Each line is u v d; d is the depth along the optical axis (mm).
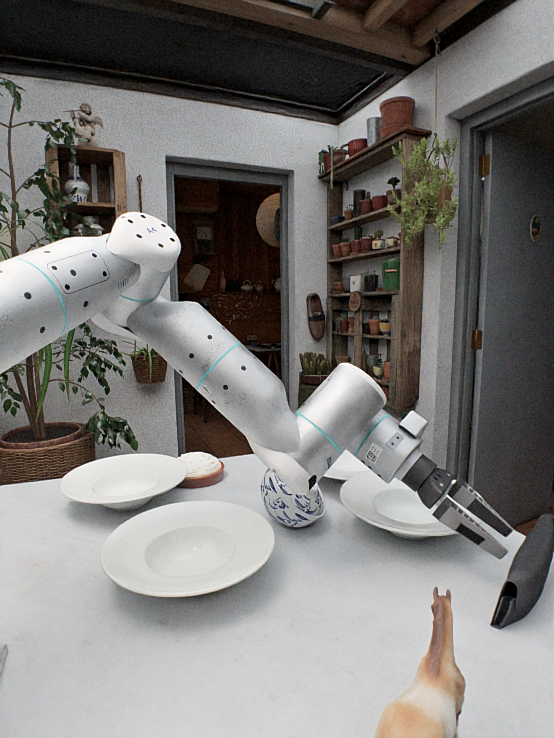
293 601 633
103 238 555
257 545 682
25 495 1001
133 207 2226
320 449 629
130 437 1985
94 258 520
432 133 1921
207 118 2308
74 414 2251
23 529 842
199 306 668
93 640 554
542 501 2421
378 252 2188
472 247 1922
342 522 869
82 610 612
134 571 618
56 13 1604
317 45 1794
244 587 667
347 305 2634
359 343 2390
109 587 666
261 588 664
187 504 811
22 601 627
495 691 466
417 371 2115
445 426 2105
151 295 644
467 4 1539
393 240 2131
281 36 1726
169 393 2442
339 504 950
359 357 2403
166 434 2466
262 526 731
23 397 1894
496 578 673
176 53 1928
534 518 2417
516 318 2082
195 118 2283
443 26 1679
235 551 678
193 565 711
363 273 2512
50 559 740
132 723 435
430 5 1646
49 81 1985
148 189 2243
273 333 5896
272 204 4106
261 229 4242
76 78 2022
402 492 901
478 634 555
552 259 2157
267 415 627
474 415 2067
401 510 883
